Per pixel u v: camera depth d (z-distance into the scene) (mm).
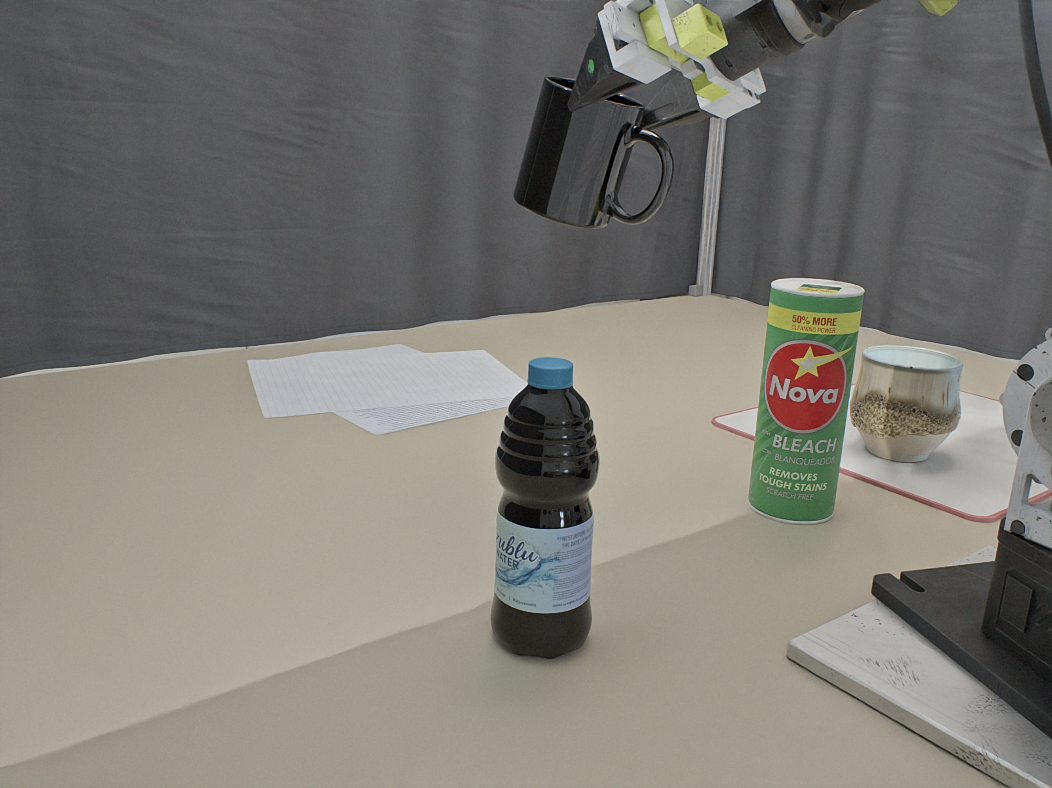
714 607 566
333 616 543
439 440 845
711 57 602
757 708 469
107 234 1031
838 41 1354
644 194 1506
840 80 1360
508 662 502
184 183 1075
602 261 1497
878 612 543
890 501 737
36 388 963
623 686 484
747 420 918
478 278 1345
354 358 1116
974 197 1230
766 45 588
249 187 1113
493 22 1257
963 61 1208
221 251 1117
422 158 1241
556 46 1322
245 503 696
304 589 572
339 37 1137
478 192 1308
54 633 516
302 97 1121
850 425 912
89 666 487
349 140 1180
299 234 1161
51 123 972
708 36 560
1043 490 760
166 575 584
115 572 586
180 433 842
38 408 899
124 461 771
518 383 1033
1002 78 1180
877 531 681
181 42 1034
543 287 1415
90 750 423
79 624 526
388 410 925
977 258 1241
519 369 1094
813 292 640
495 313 1390
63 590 562
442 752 429
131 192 1040
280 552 620
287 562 606
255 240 1133
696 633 536
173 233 1082
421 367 1085
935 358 833
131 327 1074
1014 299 1200
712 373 1103
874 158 1328
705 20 556
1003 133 1189
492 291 1374
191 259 1102
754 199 1532
